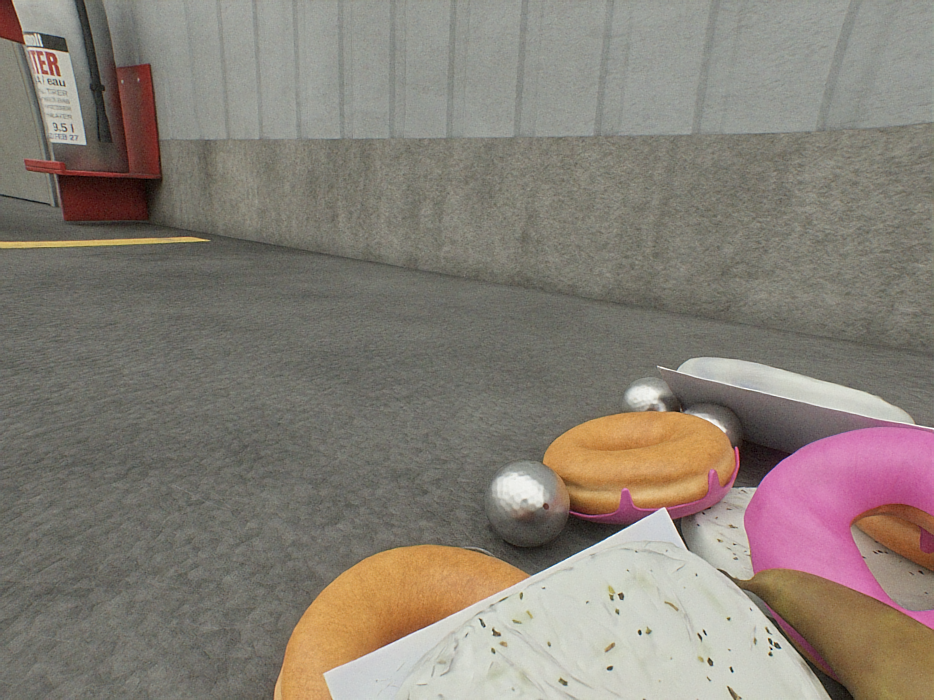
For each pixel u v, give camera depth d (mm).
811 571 230
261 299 883
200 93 1654
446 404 502
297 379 548
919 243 729
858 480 242
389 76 1205
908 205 729
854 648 189
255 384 530
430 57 1132
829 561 230
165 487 354
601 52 925
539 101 1006
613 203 955
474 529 324
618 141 932
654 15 868
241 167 1584
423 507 343
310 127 1383
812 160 778
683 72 856
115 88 1772
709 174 858
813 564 231
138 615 253
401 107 1207
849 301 780
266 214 1552
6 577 276
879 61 728
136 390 504
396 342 686
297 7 1346
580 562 187
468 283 1104
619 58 916
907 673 176
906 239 735
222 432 431
